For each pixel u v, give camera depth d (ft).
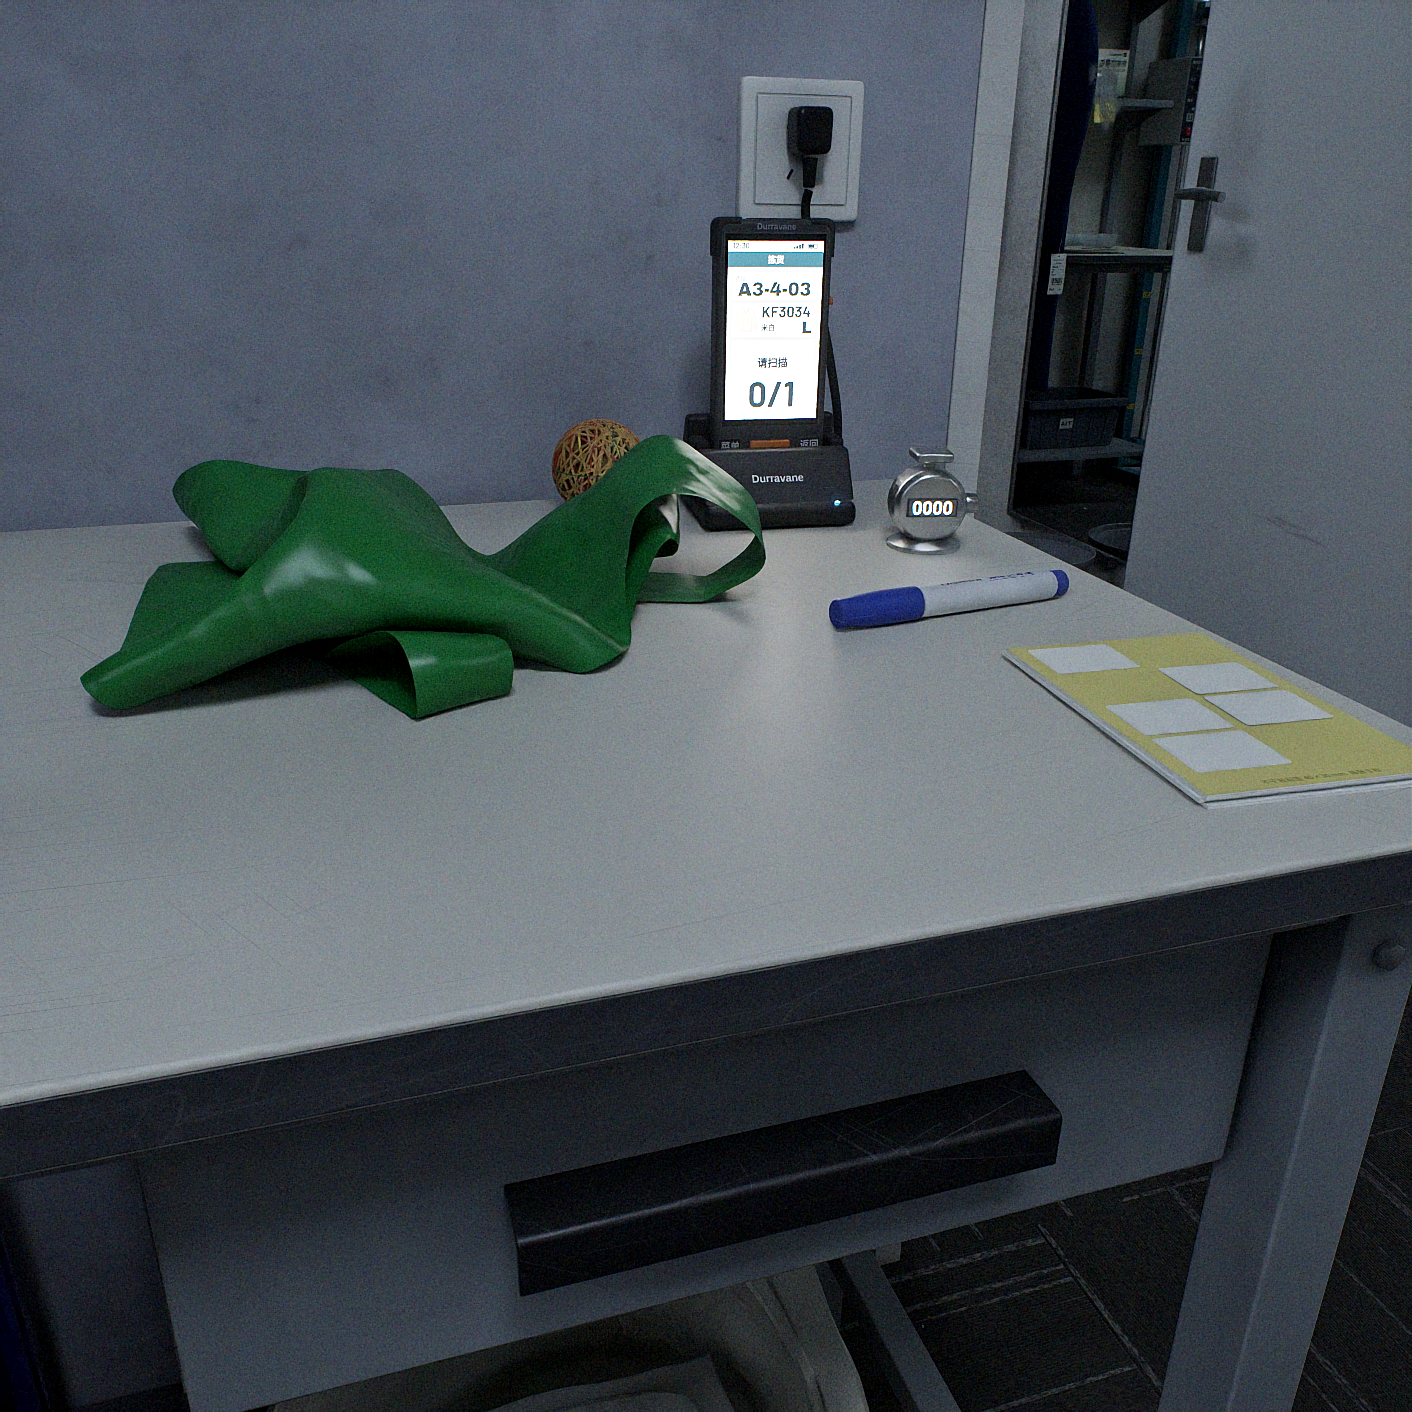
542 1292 1.424
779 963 1.115
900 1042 1.452
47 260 2.316
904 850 1.293
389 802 1.378
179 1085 0.969
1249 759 1.469
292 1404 2.472
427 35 2.371
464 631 1.682
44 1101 0.939
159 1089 0.965
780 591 2.124
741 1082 1.398
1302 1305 1.778
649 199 2.611
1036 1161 1.478
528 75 2.451
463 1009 1.034
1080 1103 1.592
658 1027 1.096
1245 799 1.399
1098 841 1.317
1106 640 1.856
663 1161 1.382
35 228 2.291
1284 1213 1.678
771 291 2.436
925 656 1.836
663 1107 1.376
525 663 1.786
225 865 1.246
